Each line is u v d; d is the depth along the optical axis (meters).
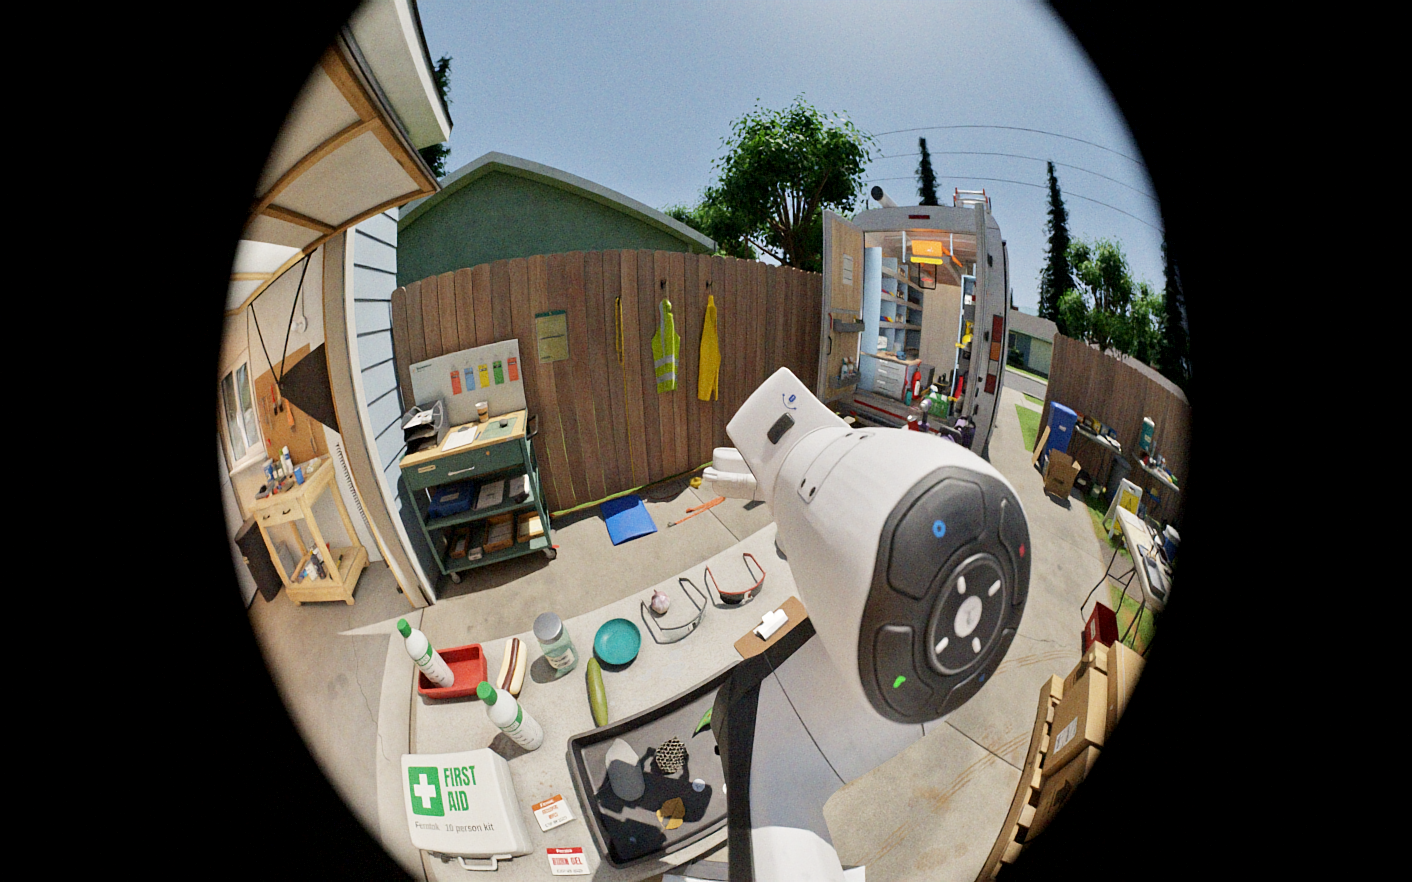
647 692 0.478
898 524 0.059
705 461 2.889
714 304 2.511
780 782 0.066
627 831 0.200
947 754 0.436
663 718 0.423
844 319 2.761
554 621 0.489
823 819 0.052
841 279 2.590
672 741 0.358
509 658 0.449
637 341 2.202
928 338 4.137
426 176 0.580
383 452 0.923
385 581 1.007
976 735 0.418
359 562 0.879
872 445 0.091
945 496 0.054
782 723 0.093
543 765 0.277
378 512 0.816
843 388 3.040
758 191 6.859
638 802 0.257
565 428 2.033
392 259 0.982
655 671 0.527
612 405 2.212
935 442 0.071
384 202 0.515
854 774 0.069
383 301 0.941
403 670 0.597
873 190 2.458
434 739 0.195
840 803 0.469
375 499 0.801
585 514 2.192
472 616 1.140
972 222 1.585
